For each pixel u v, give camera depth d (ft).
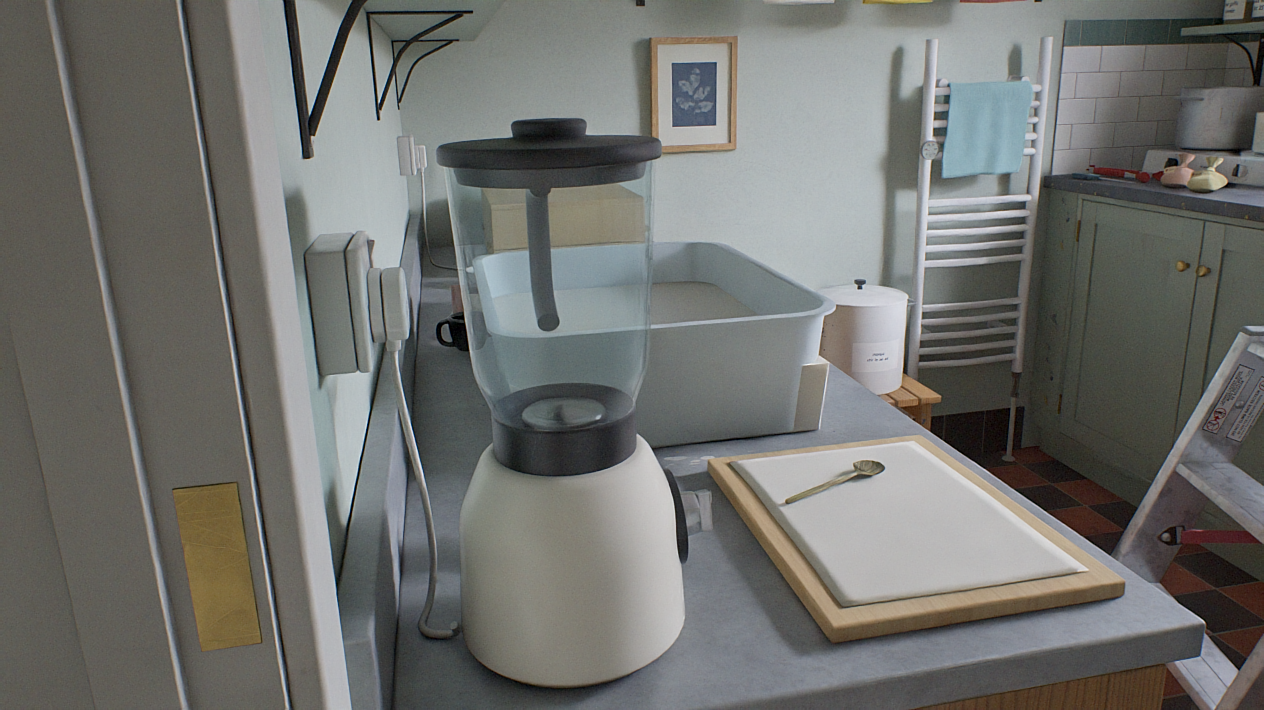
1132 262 8.055
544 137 1.860
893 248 8.862
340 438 2.234
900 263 8.920
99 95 1.115
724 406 3.351
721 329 3.242
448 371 4.349
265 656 1.353
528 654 1.980
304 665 1.391
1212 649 4.786
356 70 3.612
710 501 2.238
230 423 1.253
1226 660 4.693
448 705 1.989
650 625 2.038
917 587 2.298
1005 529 2.578
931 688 2.078
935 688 2.080
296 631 1.374
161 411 1.229
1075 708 2.201
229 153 1.182
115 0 1.093
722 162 8.264
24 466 1.209
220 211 1.199
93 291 1.135
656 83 7.867
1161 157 8.516
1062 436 9.156
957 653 2.120
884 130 8.524
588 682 1.987
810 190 8.519
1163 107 9.075
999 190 8.948
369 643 1.747
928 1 7.761
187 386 1.227
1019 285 9.021
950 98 8.226
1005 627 2.214
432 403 3.911
